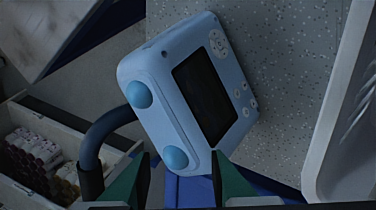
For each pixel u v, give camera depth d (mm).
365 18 165
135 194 141
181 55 237
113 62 1653
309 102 287
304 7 249
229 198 126
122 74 236
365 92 225
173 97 232
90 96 1844
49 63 472
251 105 289
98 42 585
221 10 276
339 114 198
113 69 1677
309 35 258
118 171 1619
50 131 1908
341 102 192
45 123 1889
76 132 1843
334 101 194
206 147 247
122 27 616
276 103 300
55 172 1903
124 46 1576
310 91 281
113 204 116
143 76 226
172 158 245
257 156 339
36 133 1978
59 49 447
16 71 2000
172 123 237
